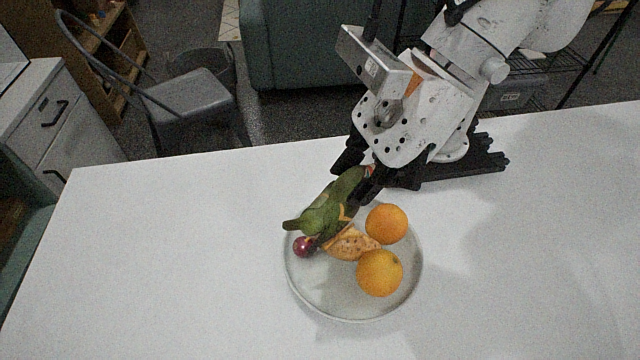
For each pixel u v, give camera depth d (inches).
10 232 38.43
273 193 23.63
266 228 21.66
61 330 17.41
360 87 89.35
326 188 15.88
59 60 45.90
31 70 44.06
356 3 65.31
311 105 83.91
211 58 82.84
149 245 20.81
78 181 24.39
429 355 16.62
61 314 17.97
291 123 79.10
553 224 21.87
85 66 66.85
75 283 19.14
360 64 10.49
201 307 18.22
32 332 17.35
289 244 20.10
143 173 24.93
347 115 81.17
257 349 16.80
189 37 108.91
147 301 18.44
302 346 16.90
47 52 63.74
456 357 16.56
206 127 78.10
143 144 74.13
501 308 18.19
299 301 18.44
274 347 16.87
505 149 26.69
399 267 17.04
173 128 54.76
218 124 78.84
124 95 51.33
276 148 26.77
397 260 17.36
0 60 44.34
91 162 51.06
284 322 17.69
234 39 107.72
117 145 59.30
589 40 107.56
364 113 13.93
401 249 20.16
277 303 18.37
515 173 24.93
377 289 16.75
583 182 24.33
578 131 28.19
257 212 22.52
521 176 24.73
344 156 15.29
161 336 17.22
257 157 26.07
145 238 21.15
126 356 16.59
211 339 17.12
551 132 28.10
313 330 17.42
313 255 19.96
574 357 16.56
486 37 10.38
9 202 39.34
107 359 16.50
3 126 36.27
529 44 16.41
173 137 55.78
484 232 21.45
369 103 13.80
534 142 27.26
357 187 14.20
